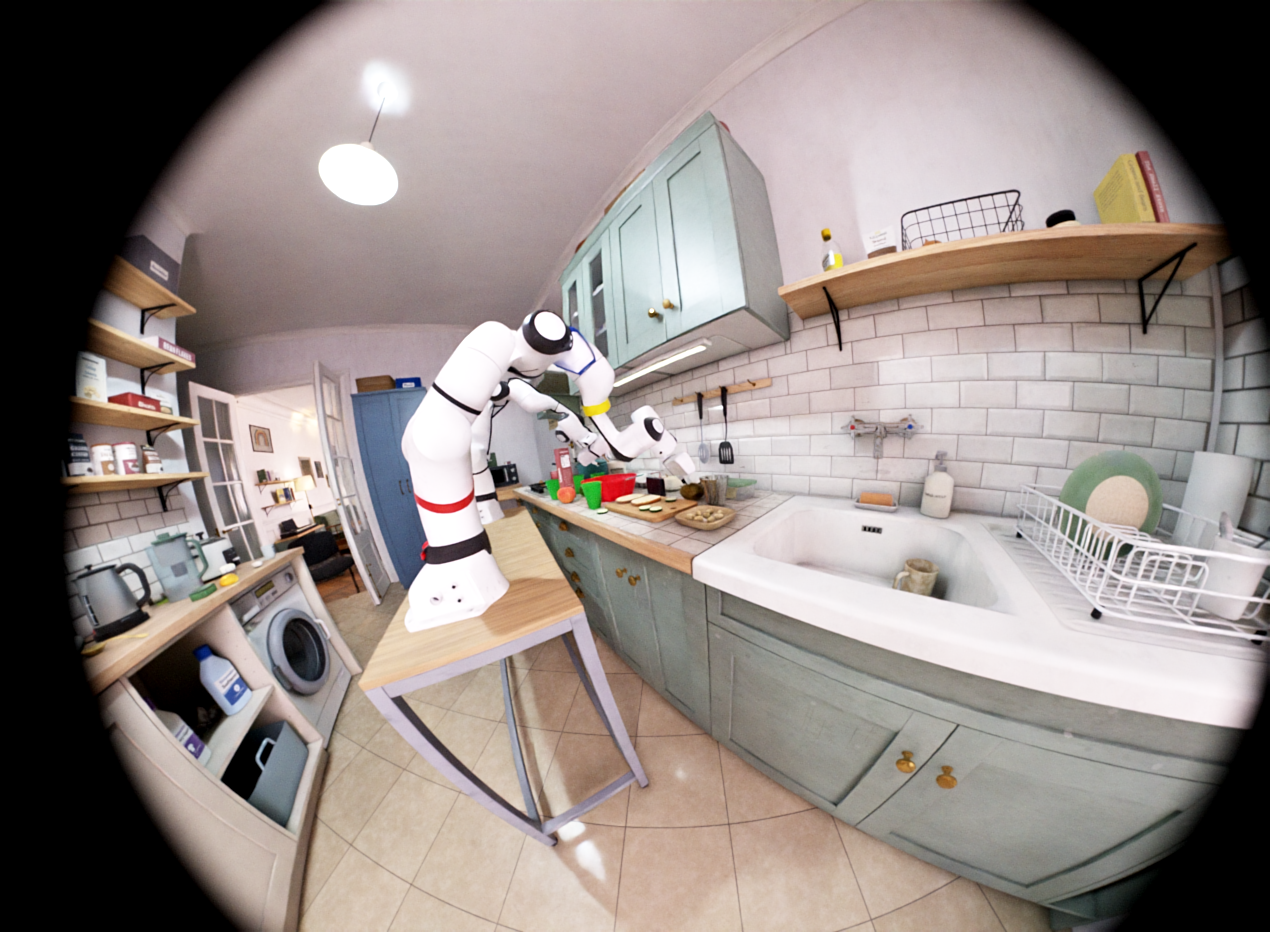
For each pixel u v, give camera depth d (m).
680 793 0.590
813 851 0.359
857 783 0.333
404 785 0.445
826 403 0.728
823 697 0.365
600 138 0.680
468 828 0.391
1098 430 0.216
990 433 0.422
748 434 0.965
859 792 0.323
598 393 0.626
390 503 1.753
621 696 1.001
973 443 0.458
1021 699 0.146
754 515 0.699
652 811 0.534
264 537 0.999
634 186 0.609
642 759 0.715
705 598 0.535
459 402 0.382
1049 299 0.221
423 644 0.291
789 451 0.862
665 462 0.898
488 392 0.419
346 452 1.563
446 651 0.285
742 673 0.515
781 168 0.523
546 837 0.389
